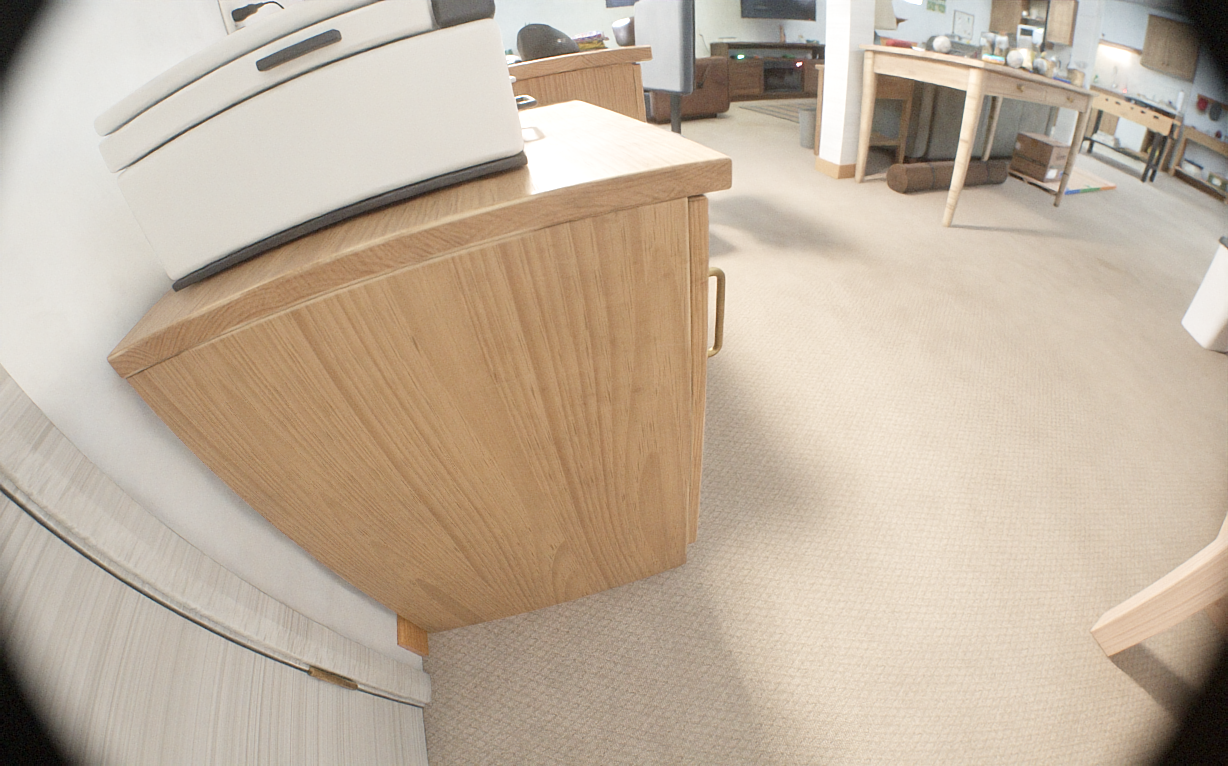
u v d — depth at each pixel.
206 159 0.211
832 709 0.474
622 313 0.331
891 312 1.150
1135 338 0.882
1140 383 0.751
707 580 0.672
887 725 0.434
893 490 0.733
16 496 0.113
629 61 0.675
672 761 0.460
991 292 1.169
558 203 0.258
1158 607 0.288
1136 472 0.580
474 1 0.214
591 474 0.451
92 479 0.174
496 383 0.339
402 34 0.215
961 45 1.773
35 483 0.126
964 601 0.538
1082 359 0.872
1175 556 0.412
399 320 0.279
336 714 0.350
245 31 0.174
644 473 0.478
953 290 1.200
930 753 0.382
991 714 0.390
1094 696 0.331
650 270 0.313
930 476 0.736
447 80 0.243
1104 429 0.690
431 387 0.323
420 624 0.603
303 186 0.252
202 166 0.212
